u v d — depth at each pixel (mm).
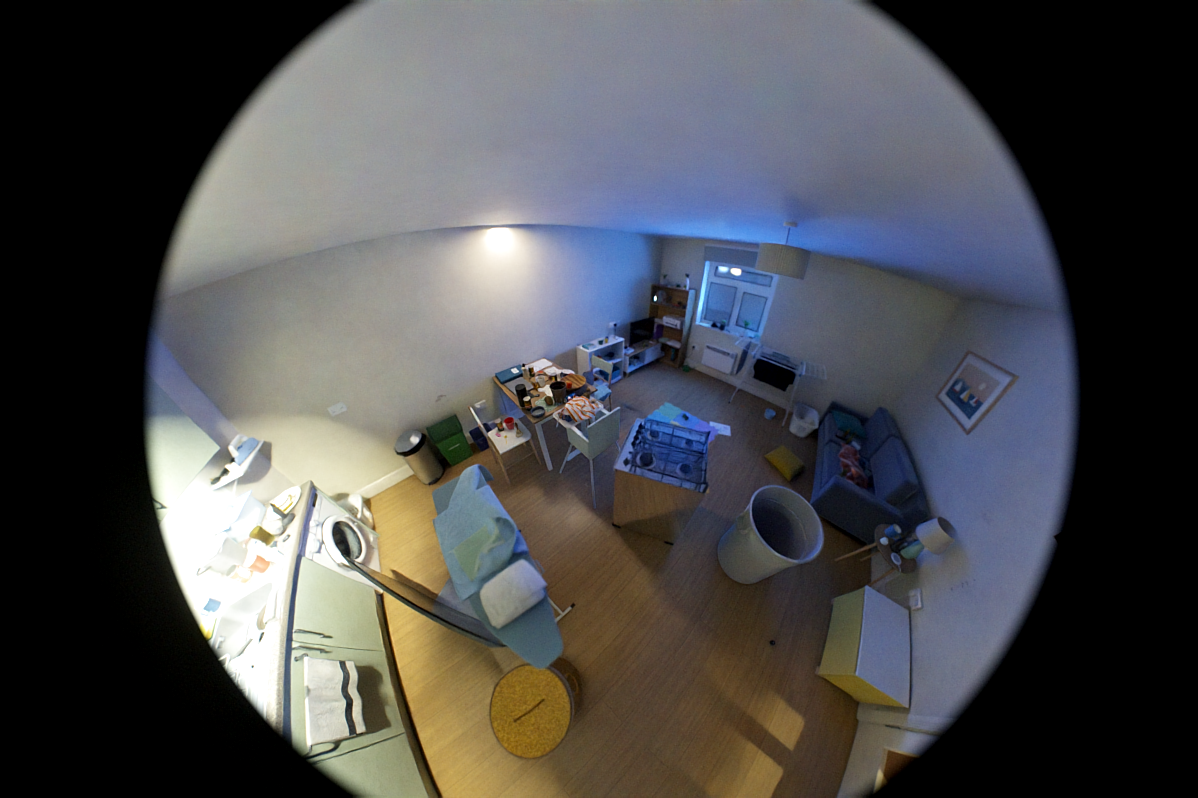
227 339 554
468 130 349
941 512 791
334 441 1345
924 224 409
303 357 1001
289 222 396
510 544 870
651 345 4008
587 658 988
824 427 2383
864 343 2026
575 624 1159
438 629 991
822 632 922
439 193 712
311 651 367
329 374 1192
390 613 978
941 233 394
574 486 2122
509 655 955
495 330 2238
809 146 331
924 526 758
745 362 3443
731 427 2844
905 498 1056
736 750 513
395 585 858
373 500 1701
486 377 2386
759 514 1494
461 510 1018
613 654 1011
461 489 1124
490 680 815
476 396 2381
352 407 1411
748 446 2545
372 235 1014
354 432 1476
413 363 1730
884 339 1823
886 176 301
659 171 708
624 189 975
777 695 698
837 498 1411
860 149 261
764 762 433
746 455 2426
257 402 792
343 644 525
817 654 821
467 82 205
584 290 2868
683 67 204
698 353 4053
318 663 340
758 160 479
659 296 3898
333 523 949
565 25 133
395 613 989
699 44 154
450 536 892
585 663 963
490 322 2158
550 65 204
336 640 506
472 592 709
